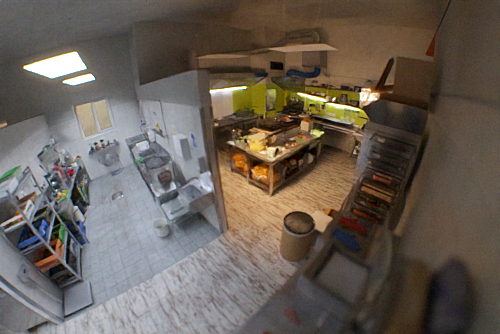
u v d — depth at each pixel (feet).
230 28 15.820
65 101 10.066
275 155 10.860
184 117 7.104
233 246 8.227
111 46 11.235
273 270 6.972
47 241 4.066
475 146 1.453
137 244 7.992
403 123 5.391
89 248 7.195
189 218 9.974
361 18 10.366
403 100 5.247
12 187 2.994
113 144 14.259
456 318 0.491
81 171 12.928
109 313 4.491
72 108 10.801
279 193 11.942
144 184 13.269
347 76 15.411
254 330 2.917
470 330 0.409
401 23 8.880
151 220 9.693
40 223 4.342
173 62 13.528
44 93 8.374
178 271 6.854
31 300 2.445
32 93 7.525
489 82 1.074
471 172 1.451
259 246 8.191
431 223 2.402
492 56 0.902
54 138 9.645
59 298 4.022
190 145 7.638
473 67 1.546
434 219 2.332
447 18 2.791
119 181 13.704
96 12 6.139
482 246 0.784
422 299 0.841
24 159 5.314
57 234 5.736
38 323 2.504
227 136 18.278
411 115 5.042
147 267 6.845
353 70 14.687
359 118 16.229
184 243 8.321
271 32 16.793
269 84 19.547
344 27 13.248
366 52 12.949
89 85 11.226
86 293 4.766
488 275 0.547
